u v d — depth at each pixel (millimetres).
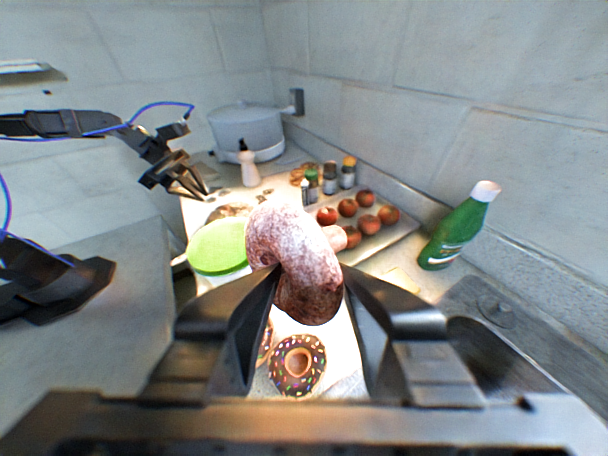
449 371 57
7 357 437
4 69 584
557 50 269
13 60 583
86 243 685
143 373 405
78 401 52
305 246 110
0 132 318
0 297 486
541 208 344
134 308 507
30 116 325
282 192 729
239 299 77
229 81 939
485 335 383
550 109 293
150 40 742
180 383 55
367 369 90
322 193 713
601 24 236
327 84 680
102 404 53
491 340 376
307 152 964
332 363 341
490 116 354
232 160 889
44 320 485
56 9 612
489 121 357
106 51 706
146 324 477
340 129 713
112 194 969
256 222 134
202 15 772
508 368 367
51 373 412
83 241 693
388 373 69
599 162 275
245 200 702
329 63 634
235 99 995
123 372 408
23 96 675
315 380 297
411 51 420
